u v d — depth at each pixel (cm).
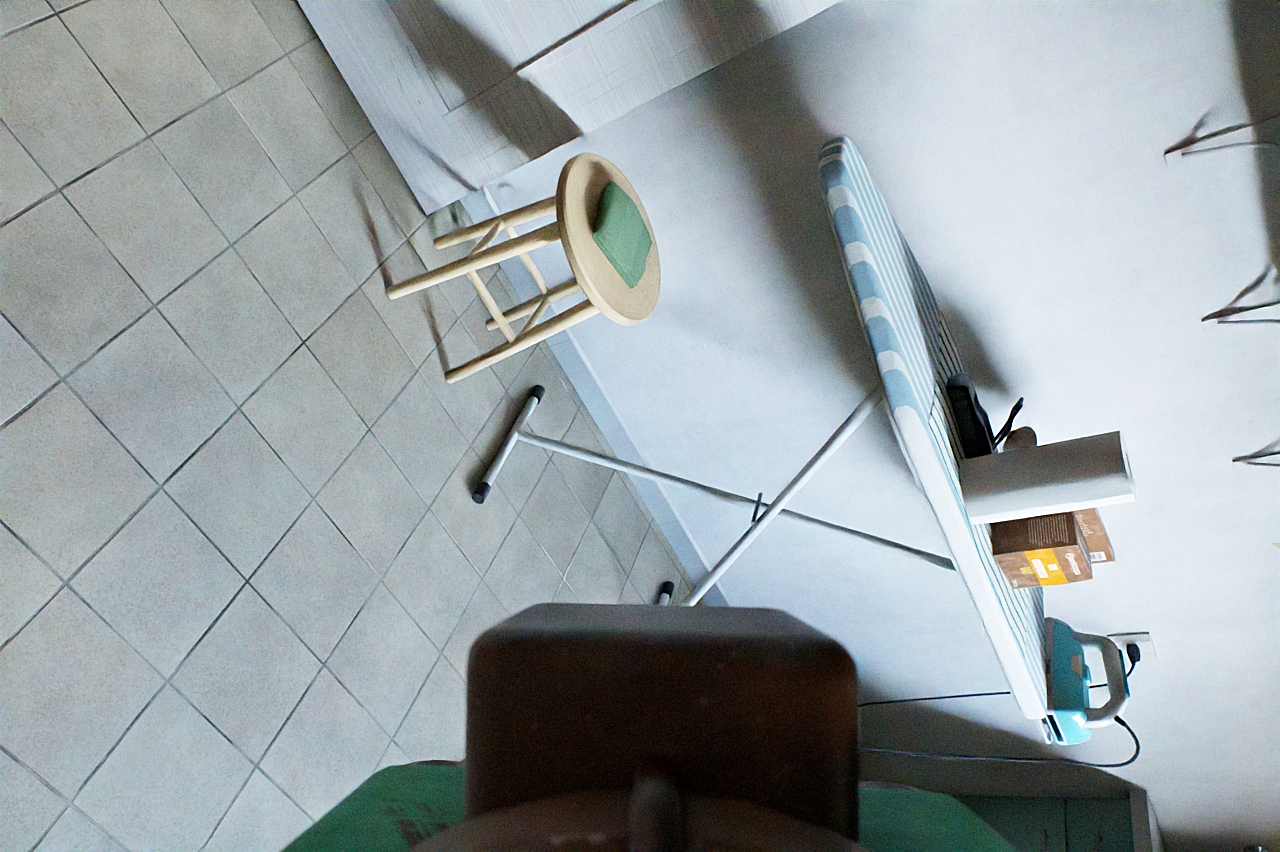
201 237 146.9
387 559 166.2
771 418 210.4
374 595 162.2
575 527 215.4
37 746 113.9
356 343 169.9
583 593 213.2
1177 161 146.7
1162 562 196.2
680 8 146.3
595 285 155.5
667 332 205.8
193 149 148.8
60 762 115.7
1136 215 154.6
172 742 127.8
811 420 206.6
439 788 10.2
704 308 198.1
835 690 6.9
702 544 246.0
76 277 129.0
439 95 172.1
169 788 126.3
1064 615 215.5
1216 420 172.0
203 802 129.8
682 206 184.6
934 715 255.5
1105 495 137.4
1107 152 150.1
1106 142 149.2
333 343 165.3
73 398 125.5
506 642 7.4
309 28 175.1
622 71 156.2
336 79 178.5
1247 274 154.0
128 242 136.4
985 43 146.6
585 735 7.2
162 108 145.5
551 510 209.1
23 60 128.6
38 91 129.5
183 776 128.2
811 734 6.9
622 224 162.1
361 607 159.5
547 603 10.3
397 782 10.4
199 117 150.9
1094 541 170.8
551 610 9.3
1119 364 172.0
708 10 144.9
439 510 179.5
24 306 122.5
